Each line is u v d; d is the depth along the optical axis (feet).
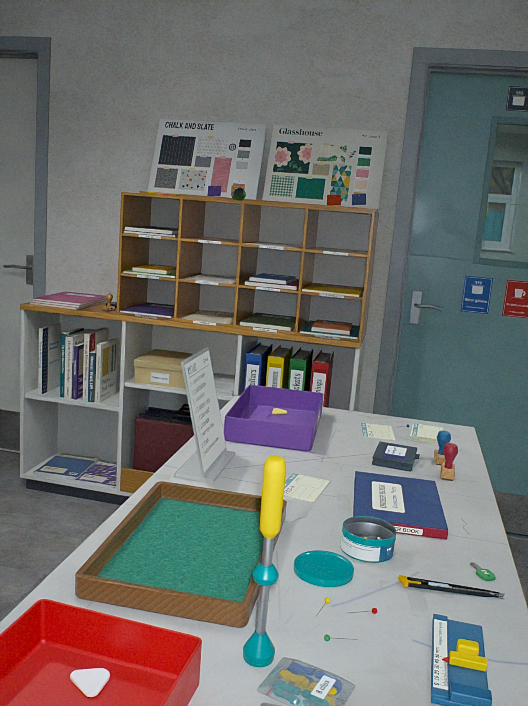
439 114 9.548
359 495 3.864
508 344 9.906
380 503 3.776
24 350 10.088
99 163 10.468
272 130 9.824
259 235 10.091
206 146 9.929
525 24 8.876
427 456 4.764
